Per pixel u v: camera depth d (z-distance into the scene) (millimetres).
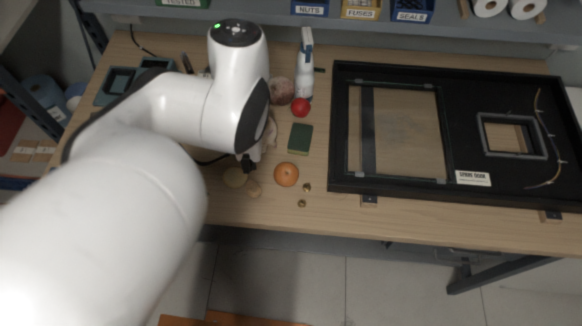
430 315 1634
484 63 1207
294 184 974
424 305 1656
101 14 1250
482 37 960
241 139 445
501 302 1664
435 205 945
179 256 228
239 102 436
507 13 974
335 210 937
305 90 1036
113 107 367
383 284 1702
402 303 1660
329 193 961
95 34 1274
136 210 200
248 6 984
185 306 1649
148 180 221
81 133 302
